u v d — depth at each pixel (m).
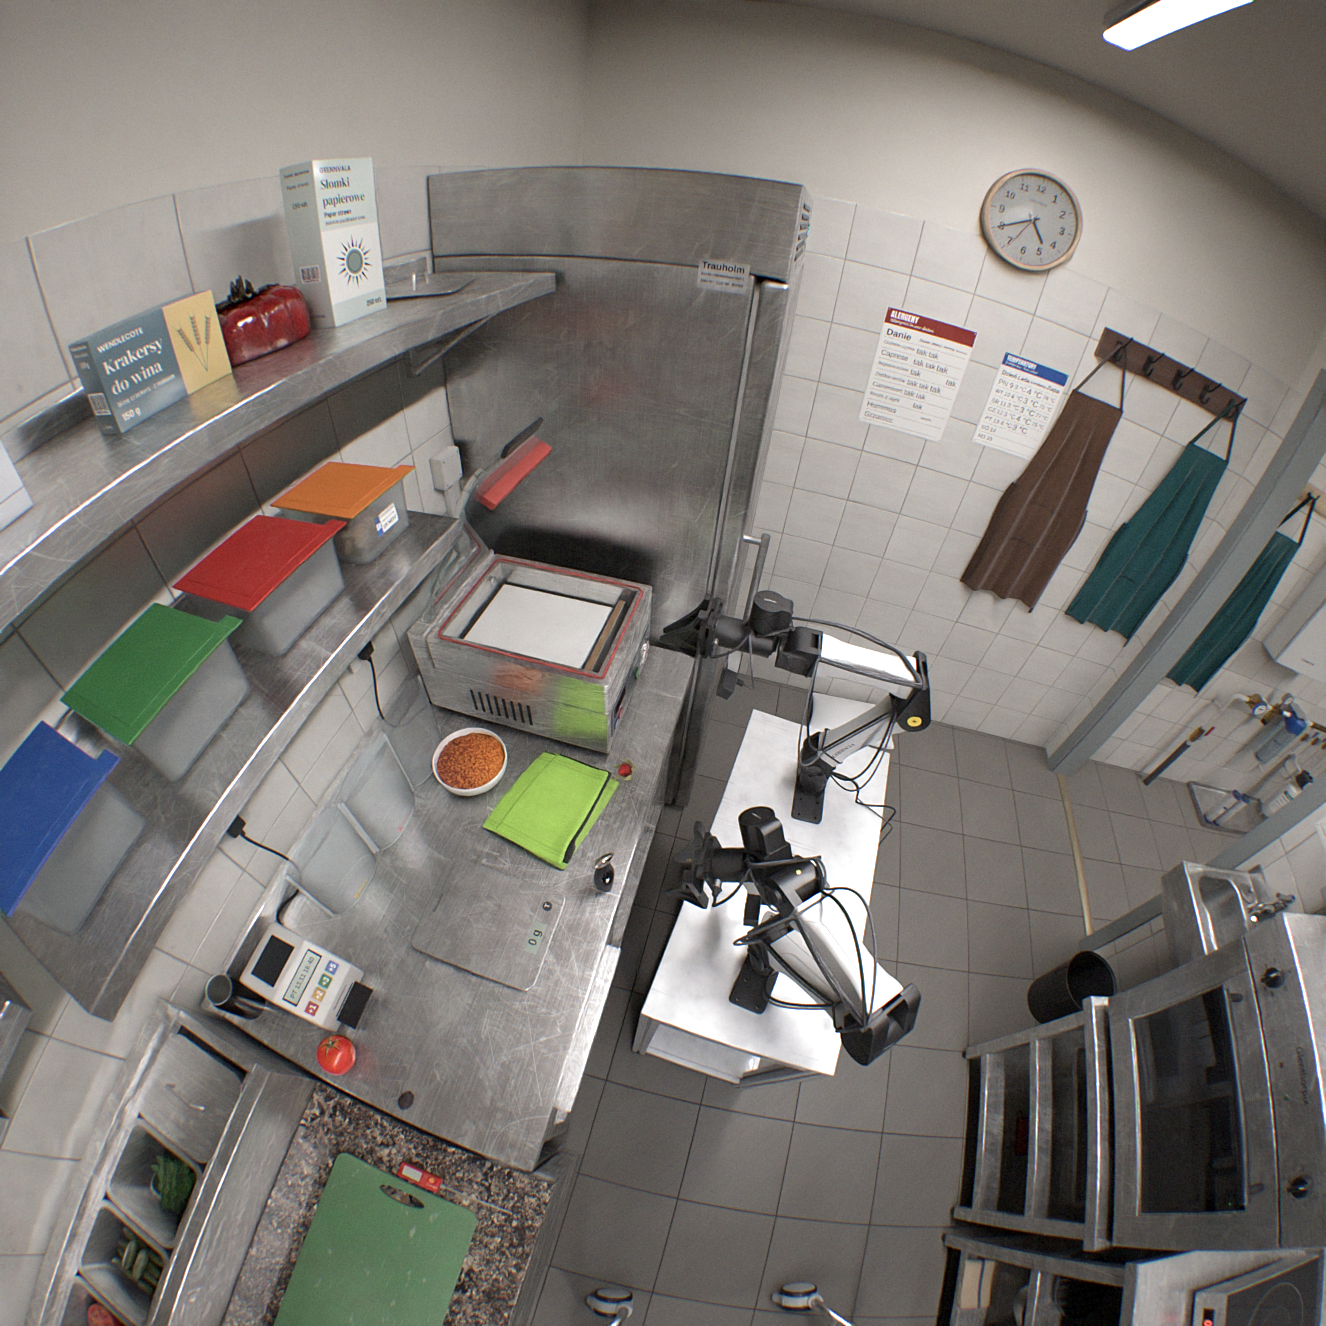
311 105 0.467
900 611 2.187
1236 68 0.354
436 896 0.947
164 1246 0.348
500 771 1.114
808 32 0.884
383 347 0.529
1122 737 2.316
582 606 1.296
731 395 0.987
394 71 0.556
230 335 0.426
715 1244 1.110
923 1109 1.396
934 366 1.490
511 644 1.190
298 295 0.485
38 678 0.399
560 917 0.972
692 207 0.751
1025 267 1.164
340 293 0.538
